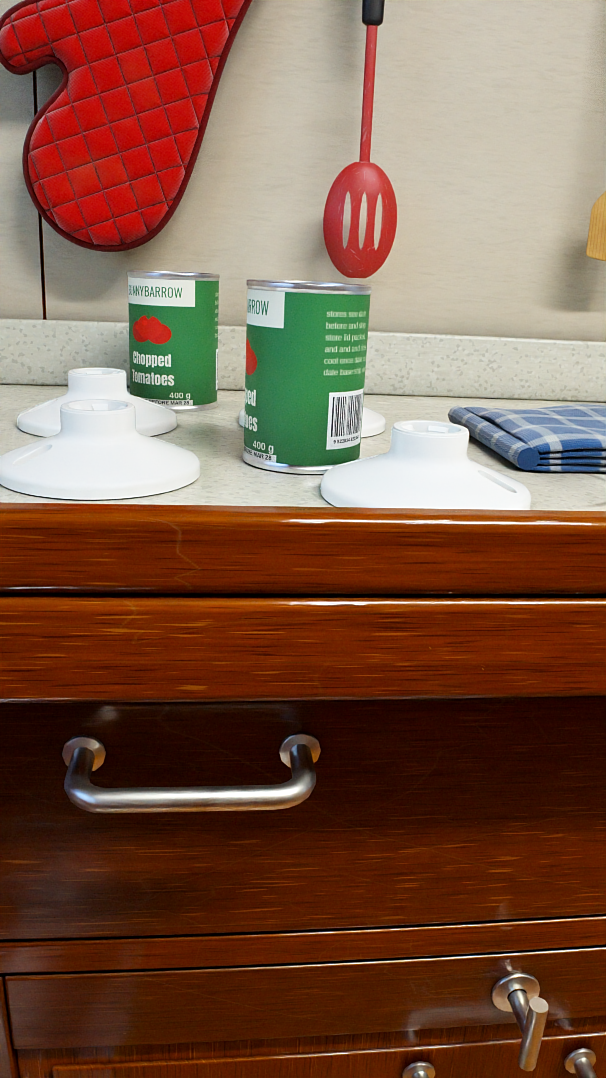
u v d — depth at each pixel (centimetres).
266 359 46.3
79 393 56.3
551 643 31.1
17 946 38.6
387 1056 44.0
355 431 48.7
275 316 45.2
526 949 42.0
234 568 28.9
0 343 73.3
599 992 43.7
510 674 31.4
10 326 72.9
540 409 61.6
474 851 39.4
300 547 28.9
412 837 38.7
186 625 29.3
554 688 31.8
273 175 72.5
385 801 37.9
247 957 40.2
